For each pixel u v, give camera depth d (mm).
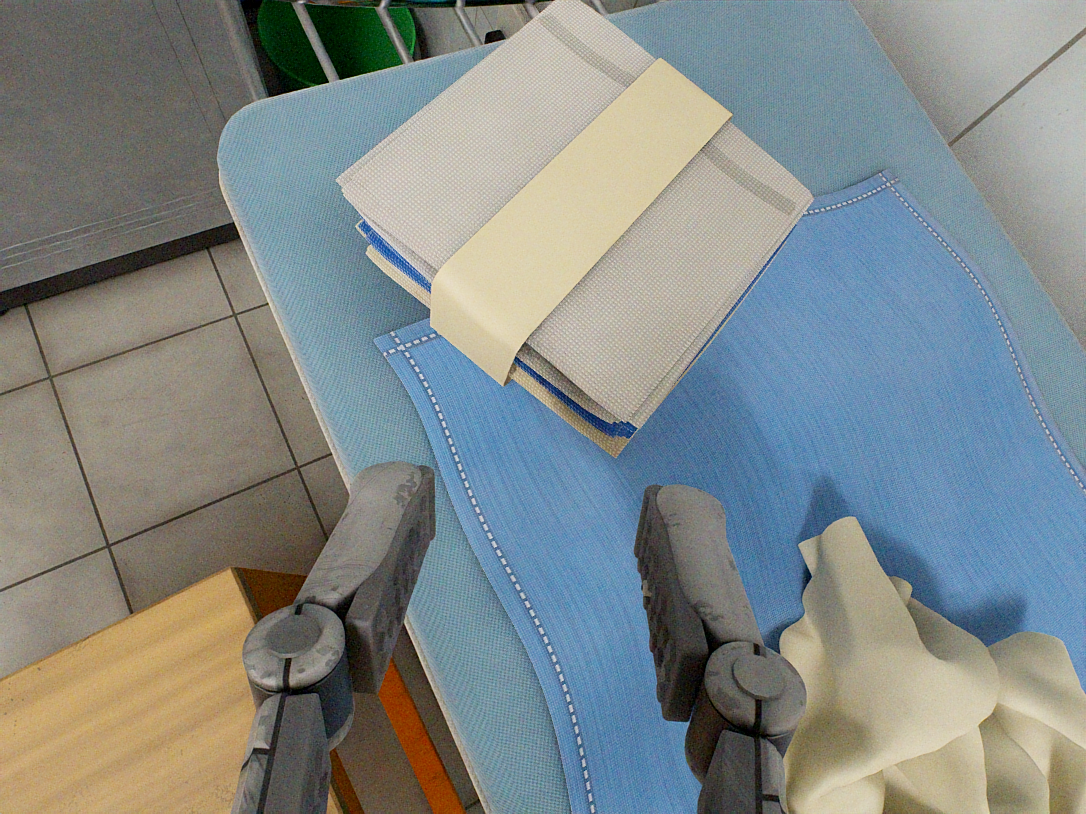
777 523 278
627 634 252
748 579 268
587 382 225
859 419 300
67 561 960
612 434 241
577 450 270
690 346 241
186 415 1049
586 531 260
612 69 267
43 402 1015
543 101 257
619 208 245
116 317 1072
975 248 345
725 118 268
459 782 975
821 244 322
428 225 232
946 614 281
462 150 244
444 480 256
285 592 384
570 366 226
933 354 317
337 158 290
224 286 1120
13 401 1007
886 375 309
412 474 107
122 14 678
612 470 270
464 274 226
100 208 912
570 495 263
